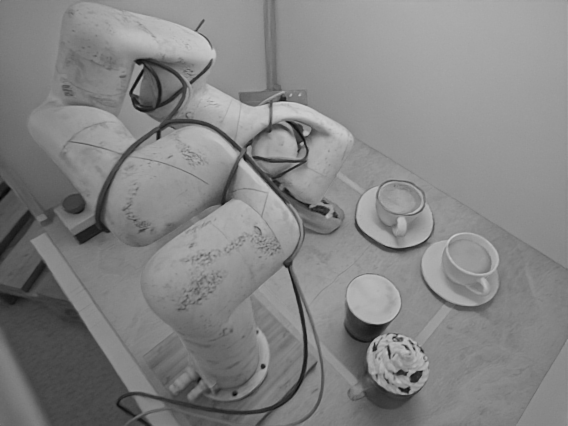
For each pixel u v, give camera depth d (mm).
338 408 580
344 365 619
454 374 610
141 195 384
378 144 913
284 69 1017
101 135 407
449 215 807
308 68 946
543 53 560
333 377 608
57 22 635
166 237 775
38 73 659
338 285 707
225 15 855
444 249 673
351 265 733
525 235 753
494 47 605
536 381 603
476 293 650
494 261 654
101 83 459
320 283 710
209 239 373
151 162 398
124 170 391
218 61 914
